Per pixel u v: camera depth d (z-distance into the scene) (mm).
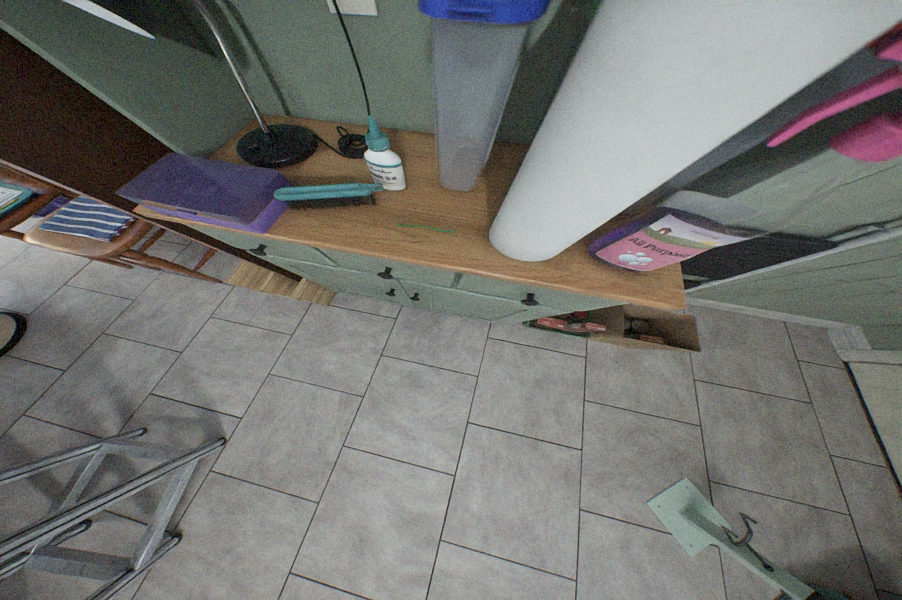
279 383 1015
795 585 561
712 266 672
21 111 315
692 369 1021
